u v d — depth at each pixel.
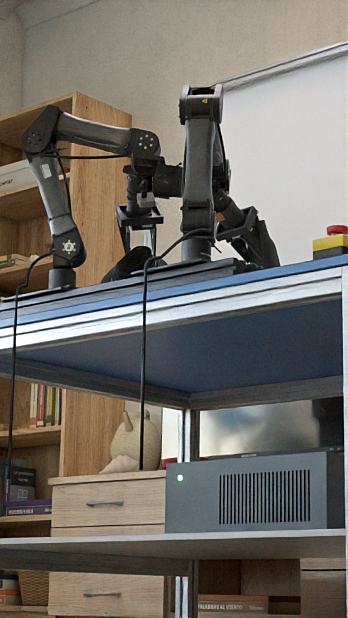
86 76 5.078
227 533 2.409
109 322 2.660
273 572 4.058
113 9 5.045
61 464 4.360
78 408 4.444
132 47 4.936
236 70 4.564
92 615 4.027
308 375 3.379
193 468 2.828
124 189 4.781
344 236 2.347
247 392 3.559
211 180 2.692
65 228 2.874
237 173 3.800
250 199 3.749
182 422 3.694
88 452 4.454
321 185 3.589
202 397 3.661
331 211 3.550
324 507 2.587
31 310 2.812
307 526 2.606
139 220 2.930
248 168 3.775
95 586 4.041
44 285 4.918
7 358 3.173
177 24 4.799
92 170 4.660
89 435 4.468
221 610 3.784
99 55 5.051
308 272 2.337
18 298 2.832
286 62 3.715
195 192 2.657
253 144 3.779
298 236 3.610
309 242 3.581
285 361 3.191
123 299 2.617
